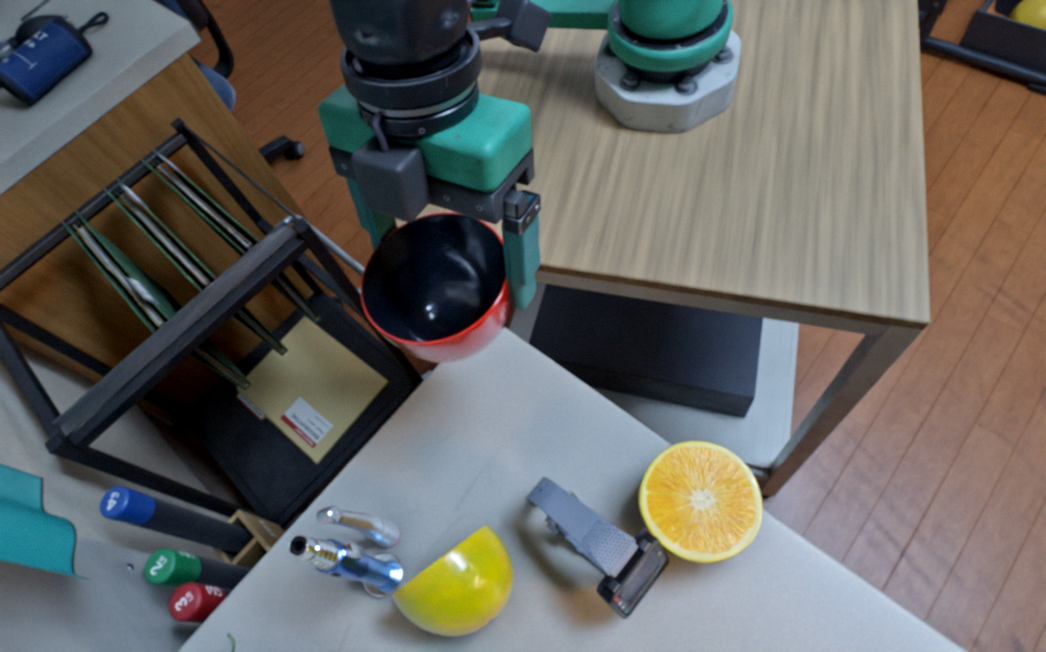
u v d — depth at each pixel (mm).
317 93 2040
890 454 1196
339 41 2163
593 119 758
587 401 515
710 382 1070
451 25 277
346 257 1163
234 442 1343
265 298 1482
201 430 1373
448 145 302
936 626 1047
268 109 2043
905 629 400
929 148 1527
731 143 703
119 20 1067
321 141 1920
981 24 1547
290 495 1261
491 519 481
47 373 1128
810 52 753
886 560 1109
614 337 1143
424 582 390
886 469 1184
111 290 1169
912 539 1118
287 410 1350
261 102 2068
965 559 1088
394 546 483
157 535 907
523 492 487
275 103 2053
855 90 711
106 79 982
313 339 1431
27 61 945
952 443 1186
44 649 494
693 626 422
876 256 603
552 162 735
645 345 1125
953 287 1340
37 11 1138
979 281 1336
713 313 1133
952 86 1611
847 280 596
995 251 1364
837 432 1233
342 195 1789
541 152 746
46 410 803
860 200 638
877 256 603
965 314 1306
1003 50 1557
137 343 1272
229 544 849
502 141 301
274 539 913
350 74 288
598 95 761
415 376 1311
